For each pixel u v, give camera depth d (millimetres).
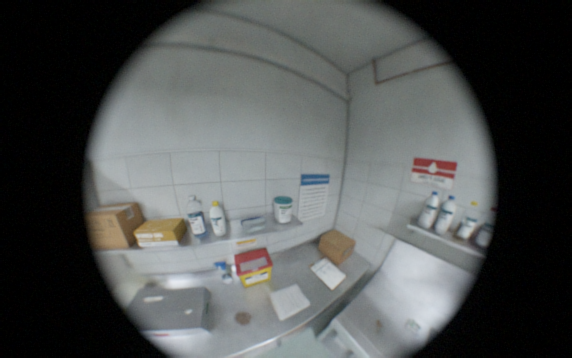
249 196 722
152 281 418
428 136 435
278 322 440
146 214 400
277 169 776
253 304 537
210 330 316
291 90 665
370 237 886
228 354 228
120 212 233
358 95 834
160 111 338
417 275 463
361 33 371
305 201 969
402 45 327
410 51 318
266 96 602
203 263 642
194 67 347
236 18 307
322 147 927
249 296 589
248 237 549
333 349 489
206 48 329
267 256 752
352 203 1076
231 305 500
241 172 660
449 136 320
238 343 293
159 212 445
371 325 358
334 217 1281
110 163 234
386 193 760
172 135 410
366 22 280
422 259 460
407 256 562
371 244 871
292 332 676
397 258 629
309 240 1154
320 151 927
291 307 538
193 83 380
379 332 303
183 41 234
